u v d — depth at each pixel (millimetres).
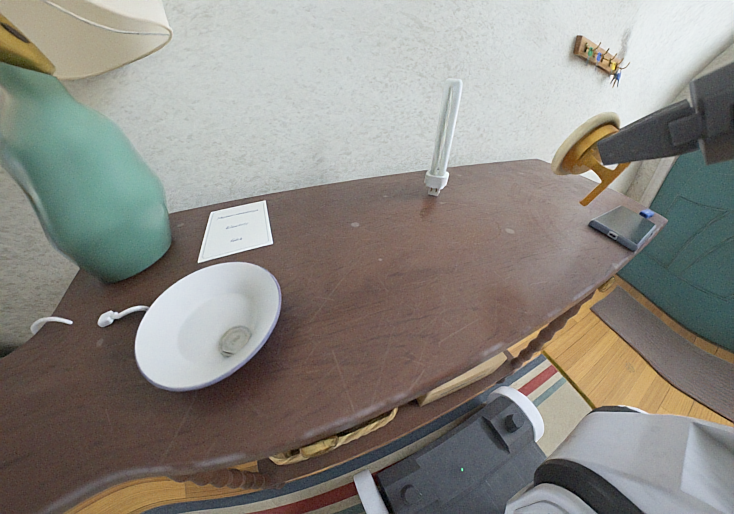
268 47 261
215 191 346
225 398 121
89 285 189
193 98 262
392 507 415
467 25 323
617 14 378
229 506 490
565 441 218
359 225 277
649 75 565
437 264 218
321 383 131
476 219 288
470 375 596
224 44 240
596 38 404
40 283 276
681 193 810
